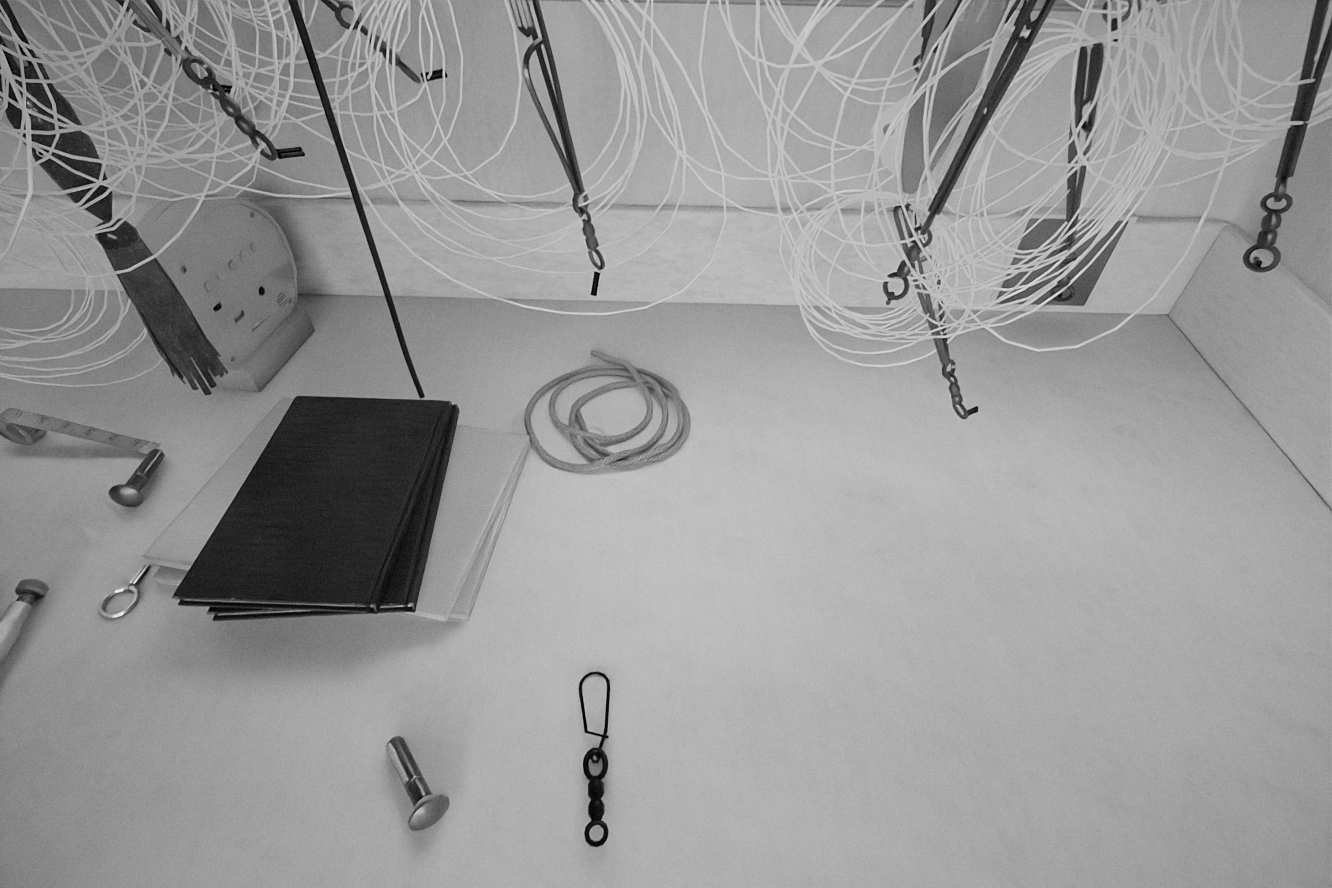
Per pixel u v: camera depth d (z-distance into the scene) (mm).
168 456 576
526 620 472
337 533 474
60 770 401
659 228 678
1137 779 403
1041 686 443
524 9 345
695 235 682
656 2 552
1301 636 470
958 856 374
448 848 375
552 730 420
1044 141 623
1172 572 505
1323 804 395
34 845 374
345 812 387
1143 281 706
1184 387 652
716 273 712
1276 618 479
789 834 381
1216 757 413
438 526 505
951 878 367
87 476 560
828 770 405
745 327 711
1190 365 675
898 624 473
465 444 564
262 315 638
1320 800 396
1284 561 513
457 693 436
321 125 630
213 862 369
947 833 382
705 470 571
